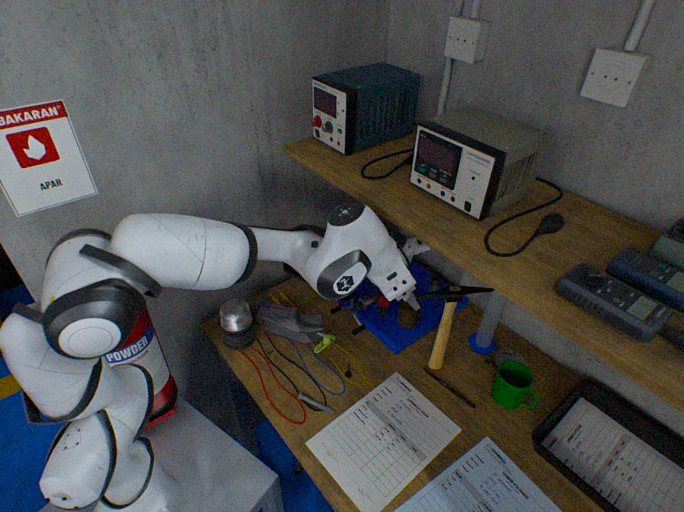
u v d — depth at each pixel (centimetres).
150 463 85.6
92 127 84.4
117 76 82.7
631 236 80.7
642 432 98.5
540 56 90.0
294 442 96.4
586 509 87.1
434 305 124.2
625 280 69.2
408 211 85.4
